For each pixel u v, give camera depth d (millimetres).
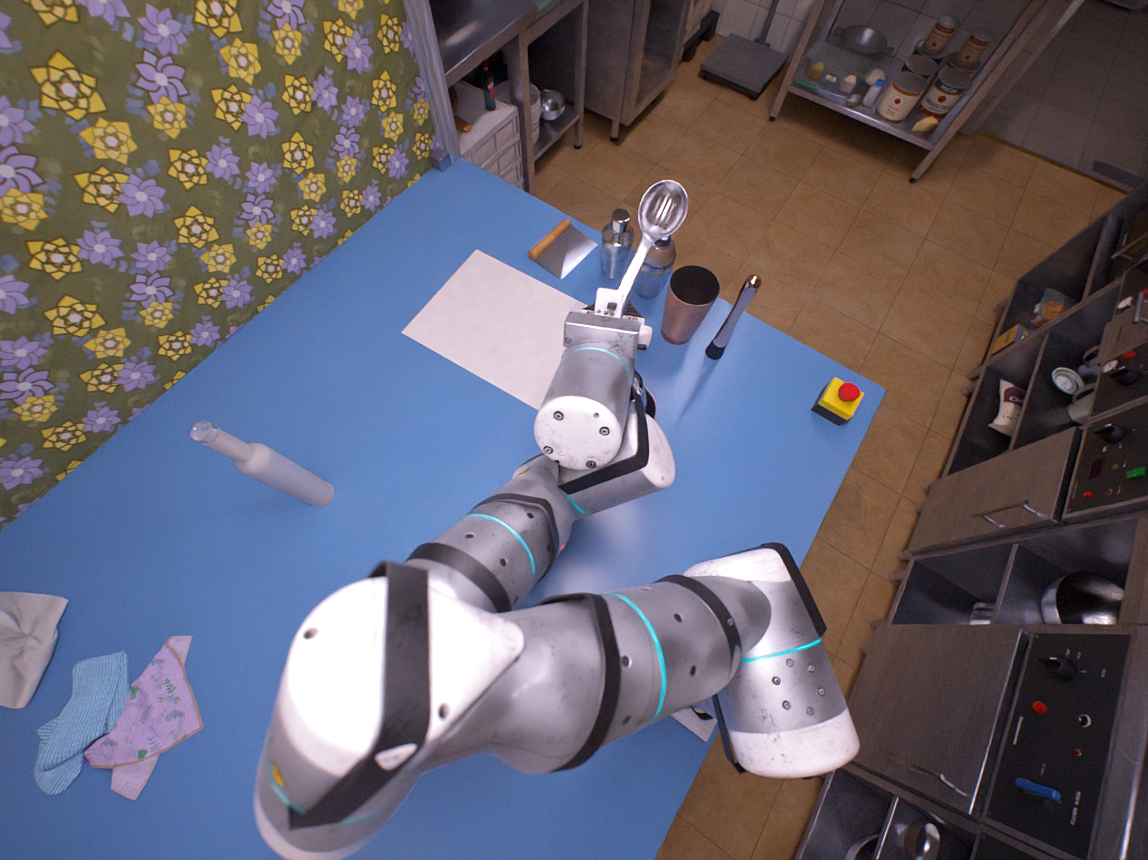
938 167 2472
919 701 1129
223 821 725
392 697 223
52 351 801
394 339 1073
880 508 1742
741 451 985
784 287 2134
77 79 651
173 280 901
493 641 278
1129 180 2471
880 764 1124
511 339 1079
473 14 1402
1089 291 1510
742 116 2593
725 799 1386
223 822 724
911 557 1541
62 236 730
